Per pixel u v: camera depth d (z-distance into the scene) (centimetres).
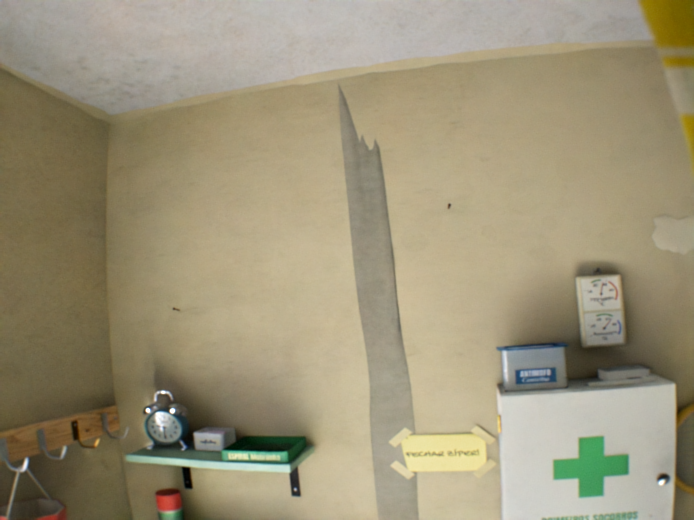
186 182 117.6
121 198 121.7
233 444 100.0
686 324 89.8
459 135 103.5
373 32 93.6
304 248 109.3
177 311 115.1
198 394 112.3
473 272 100.6
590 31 92.5
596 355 93.7
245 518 107.3
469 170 102.4
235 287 112.2
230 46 95.5
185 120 119.5
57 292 103.6
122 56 94.0
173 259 116.5
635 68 95.6
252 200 113.1
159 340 115.7
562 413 81.3
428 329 101.7
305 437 104.0
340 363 105.3
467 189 102.2
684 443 86.9
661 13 29.3
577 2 81.8
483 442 96.8
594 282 92.5
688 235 90.8
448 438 98.5
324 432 104.9
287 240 110.4
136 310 117.8
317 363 106.5
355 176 107.6
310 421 105.8
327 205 109.0
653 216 93.1
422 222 103.8
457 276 101.3
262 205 112.5
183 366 113.7
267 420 108.0
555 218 97.7
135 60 96.4
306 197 110.3
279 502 105.7
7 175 91.7
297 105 112.8
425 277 102.7
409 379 101.6
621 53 96.4
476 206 101.5
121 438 108.0
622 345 92.6
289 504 105.2
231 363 111.1
